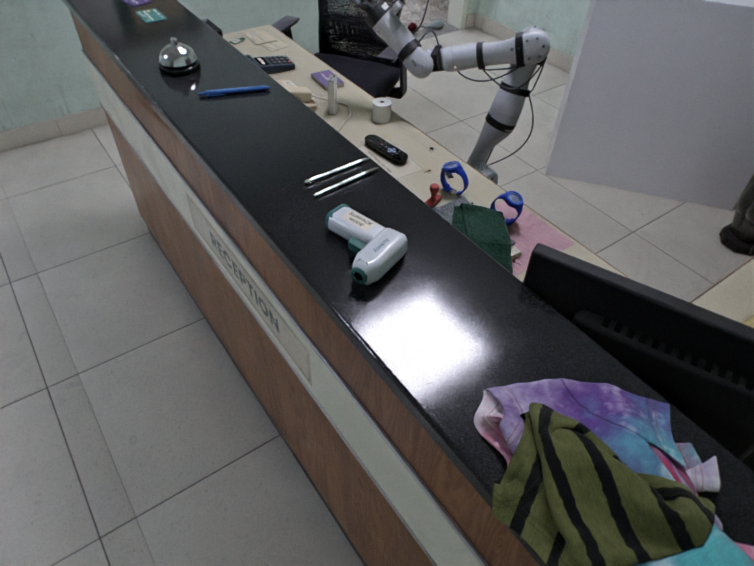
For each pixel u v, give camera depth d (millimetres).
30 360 1960
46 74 2779
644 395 651
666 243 2524
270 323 1230
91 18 1387
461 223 1304
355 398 947
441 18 4365
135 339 2040
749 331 659
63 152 2881
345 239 828
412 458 849
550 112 3351
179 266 2044
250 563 1514
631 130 2597
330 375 1015
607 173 2778
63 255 2340
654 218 2651
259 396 1744
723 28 2214
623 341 725
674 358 701
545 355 687
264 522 1592
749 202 2401
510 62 1554
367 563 1414
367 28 2691
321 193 898
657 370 722
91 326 2076
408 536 1028
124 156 2082
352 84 1876
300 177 936
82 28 1730
